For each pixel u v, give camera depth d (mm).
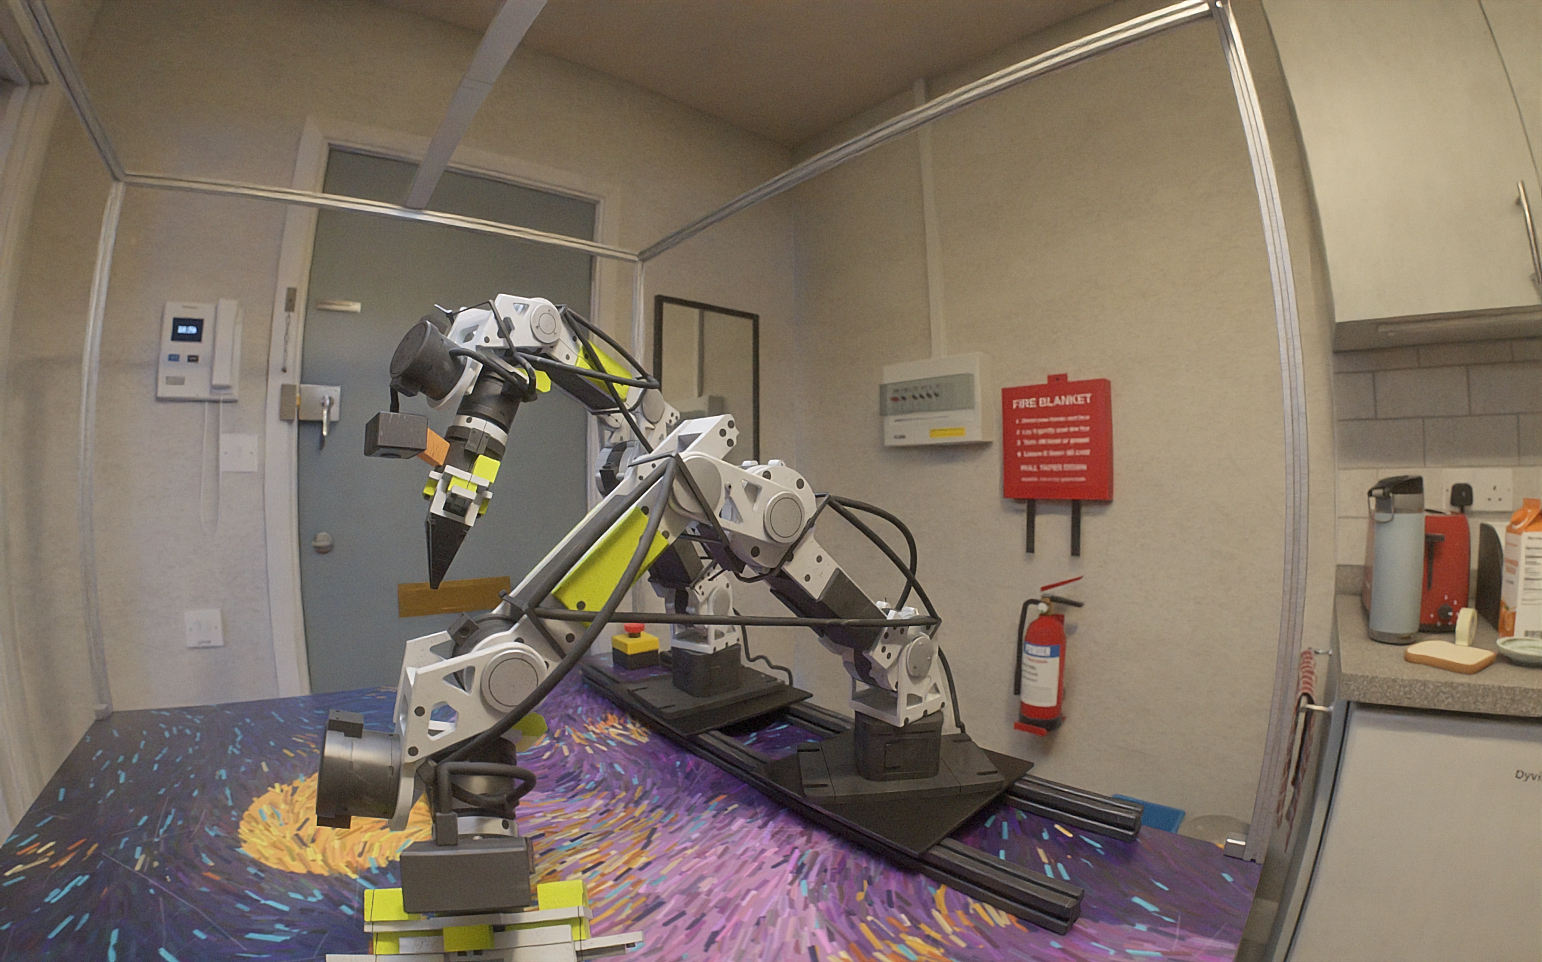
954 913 418
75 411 853
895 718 576
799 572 502
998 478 1655
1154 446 1329
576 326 629
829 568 523
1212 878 400
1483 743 445
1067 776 1449
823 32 1586
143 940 257
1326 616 1012
